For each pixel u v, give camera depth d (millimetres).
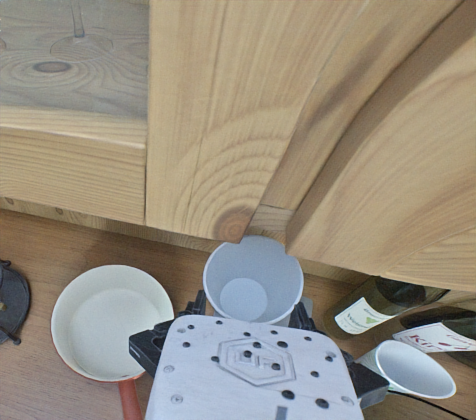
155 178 141
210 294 270
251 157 118
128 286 617
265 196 161
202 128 113
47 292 640
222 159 123
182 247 693
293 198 156
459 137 96
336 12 77
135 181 146
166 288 642
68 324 583
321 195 129
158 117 114
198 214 154
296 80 89
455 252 131
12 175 166
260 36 82
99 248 695
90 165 145
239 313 346
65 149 140
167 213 160
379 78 103
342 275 627
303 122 120
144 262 675
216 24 82
